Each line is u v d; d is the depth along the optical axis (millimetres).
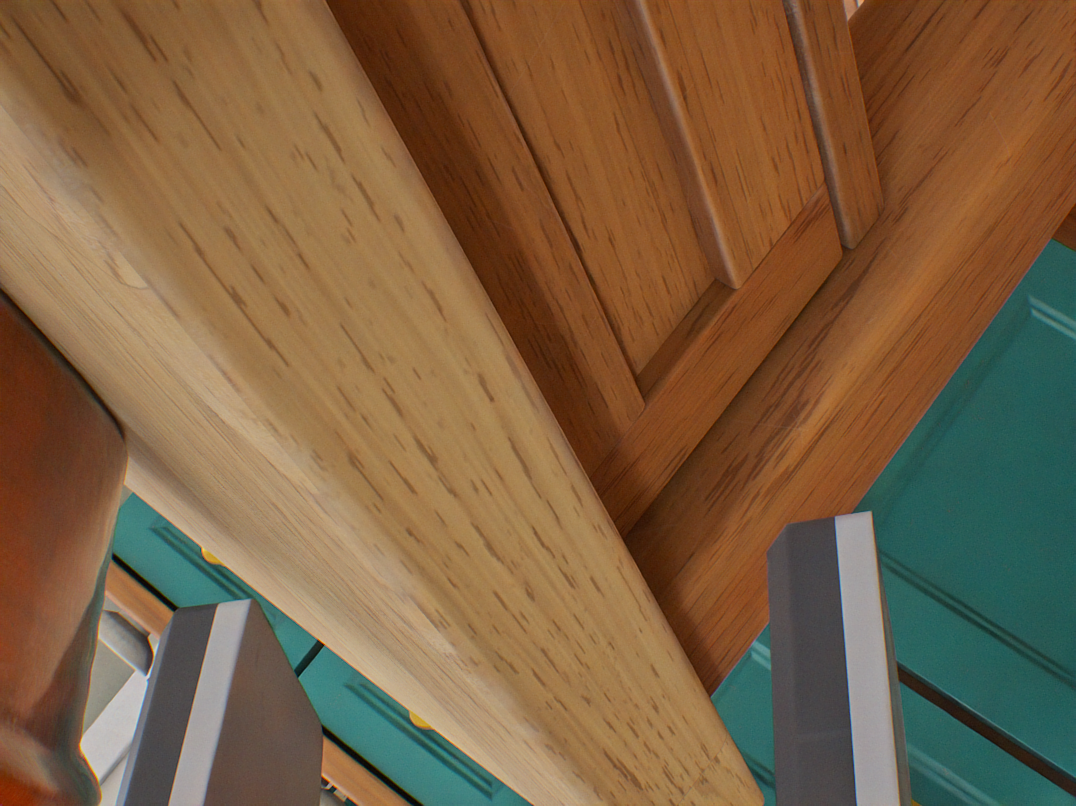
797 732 144
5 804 387
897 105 572
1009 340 1764
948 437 1740
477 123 378
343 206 279
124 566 1936
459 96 369
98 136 233
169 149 244
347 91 266
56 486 414
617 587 420
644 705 468
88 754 2277
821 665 148
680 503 533
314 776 179
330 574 407
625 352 493
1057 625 1639
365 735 1746
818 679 147
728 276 502
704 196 468
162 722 160
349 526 326
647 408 500
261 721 168
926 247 549
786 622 154
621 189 451
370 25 338
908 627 1667
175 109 241
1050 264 1782
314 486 312
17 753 394
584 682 433
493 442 347
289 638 1806
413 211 293
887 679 146
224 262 264
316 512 325
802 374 541
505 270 413
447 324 316
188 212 253
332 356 295
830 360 541
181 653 167
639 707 466
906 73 576
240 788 160
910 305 546
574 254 433
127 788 155
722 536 527
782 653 152
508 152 392
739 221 487
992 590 1668
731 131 460
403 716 1751
